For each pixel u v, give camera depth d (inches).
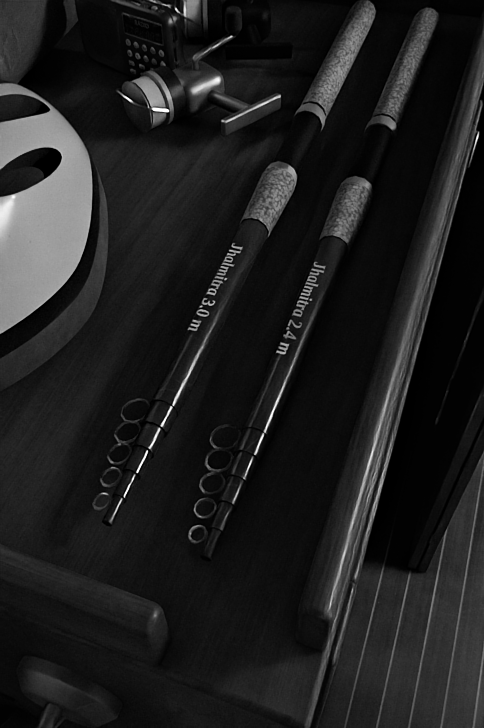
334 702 58.05
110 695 16.54
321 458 15.18
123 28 24.39
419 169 21.79
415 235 17.30
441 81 25.14
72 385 16.68
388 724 56.88
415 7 28.26
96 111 24.51
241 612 13.09
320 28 28.03
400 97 22.84
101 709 16.40
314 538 13.99
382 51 26.68
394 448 73.72
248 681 12.30
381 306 18.06
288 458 15.21
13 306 15.61
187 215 20.67
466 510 68.89
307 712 11.97
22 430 15.88
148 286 18.78
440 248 22.46
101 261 18.27
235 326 17.75
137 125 23.13
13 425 15.98
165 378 15.73
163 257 19.51
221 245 19.76
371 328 17.58
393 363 14.57
